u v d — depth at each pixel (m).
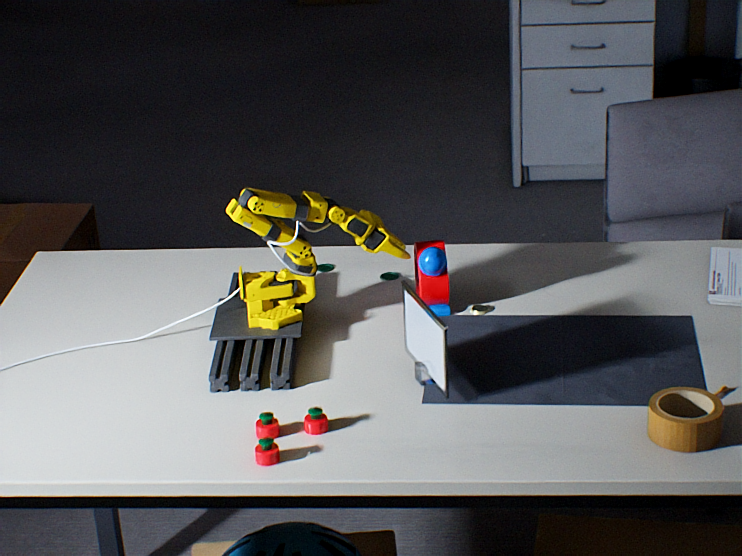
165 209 4.922
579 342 2.333
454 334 2.381
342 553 2.563
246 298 2.361
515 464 2.020
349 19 7.015
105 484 2.035
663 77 5.352
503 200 4.840
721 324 2.366
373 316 2.457
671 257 2.610
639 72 4.732
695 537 2.583
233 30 6.943
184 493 2.032
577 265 2.600
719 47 5.289
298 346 2.373
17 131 5.748
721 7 5.226
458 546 3.100
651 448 2.039
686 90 5.050
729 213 2.855
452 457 2.045
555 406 2.157
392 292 2.538
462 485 1.992
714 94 3.473
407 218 4.742
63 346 2.416
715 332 2.342
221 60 6.496
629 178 3.472
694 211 3.492
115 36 6.955
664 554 2.542
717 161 3.426
